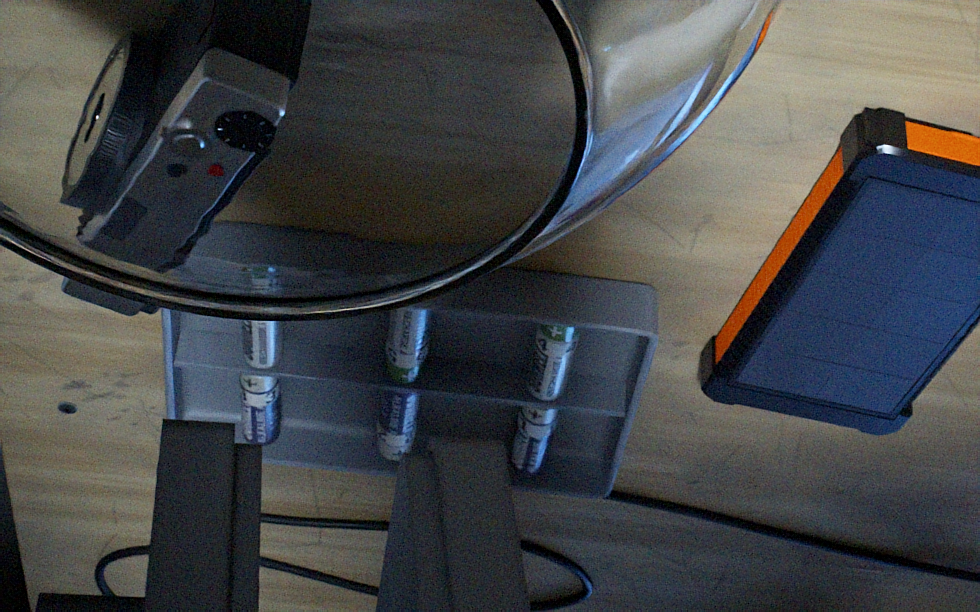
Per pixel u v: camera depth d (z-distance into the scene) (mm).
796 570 802
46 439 743
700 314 660
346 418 714
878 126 566
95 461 755
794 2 539
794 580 809
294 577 825
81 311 673
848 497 753
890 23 544
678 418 712
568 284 639
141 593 843
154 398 716
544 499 764
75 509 786
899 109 572
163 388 711
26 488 774
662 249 631
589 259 637
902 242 595
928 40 549
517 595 119
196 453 126
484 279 635
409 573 124
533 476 718
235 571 118
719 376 658
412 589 122
